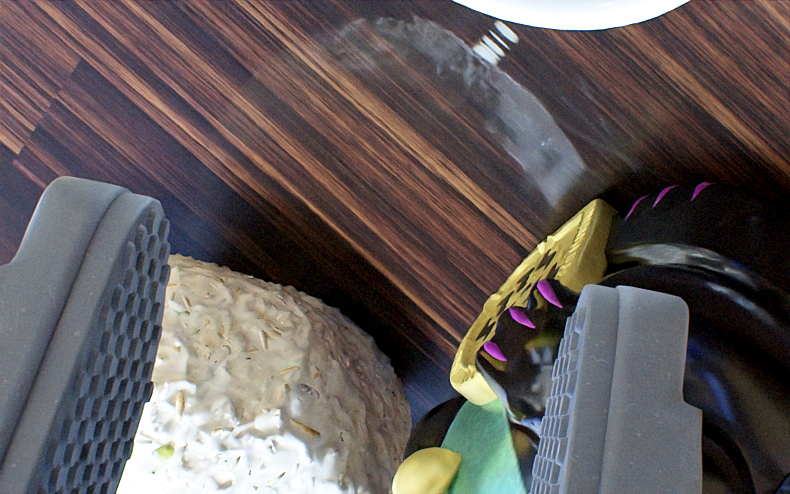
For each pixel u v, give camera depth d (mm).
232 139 409
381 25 349
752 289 305
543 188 359
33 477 152
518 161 357
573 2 284
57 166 466
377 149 381
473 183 371
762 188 323
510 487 297
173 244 462
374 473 402
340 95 374
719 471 278
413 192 385
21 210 496
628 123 330
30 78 440
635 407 161
